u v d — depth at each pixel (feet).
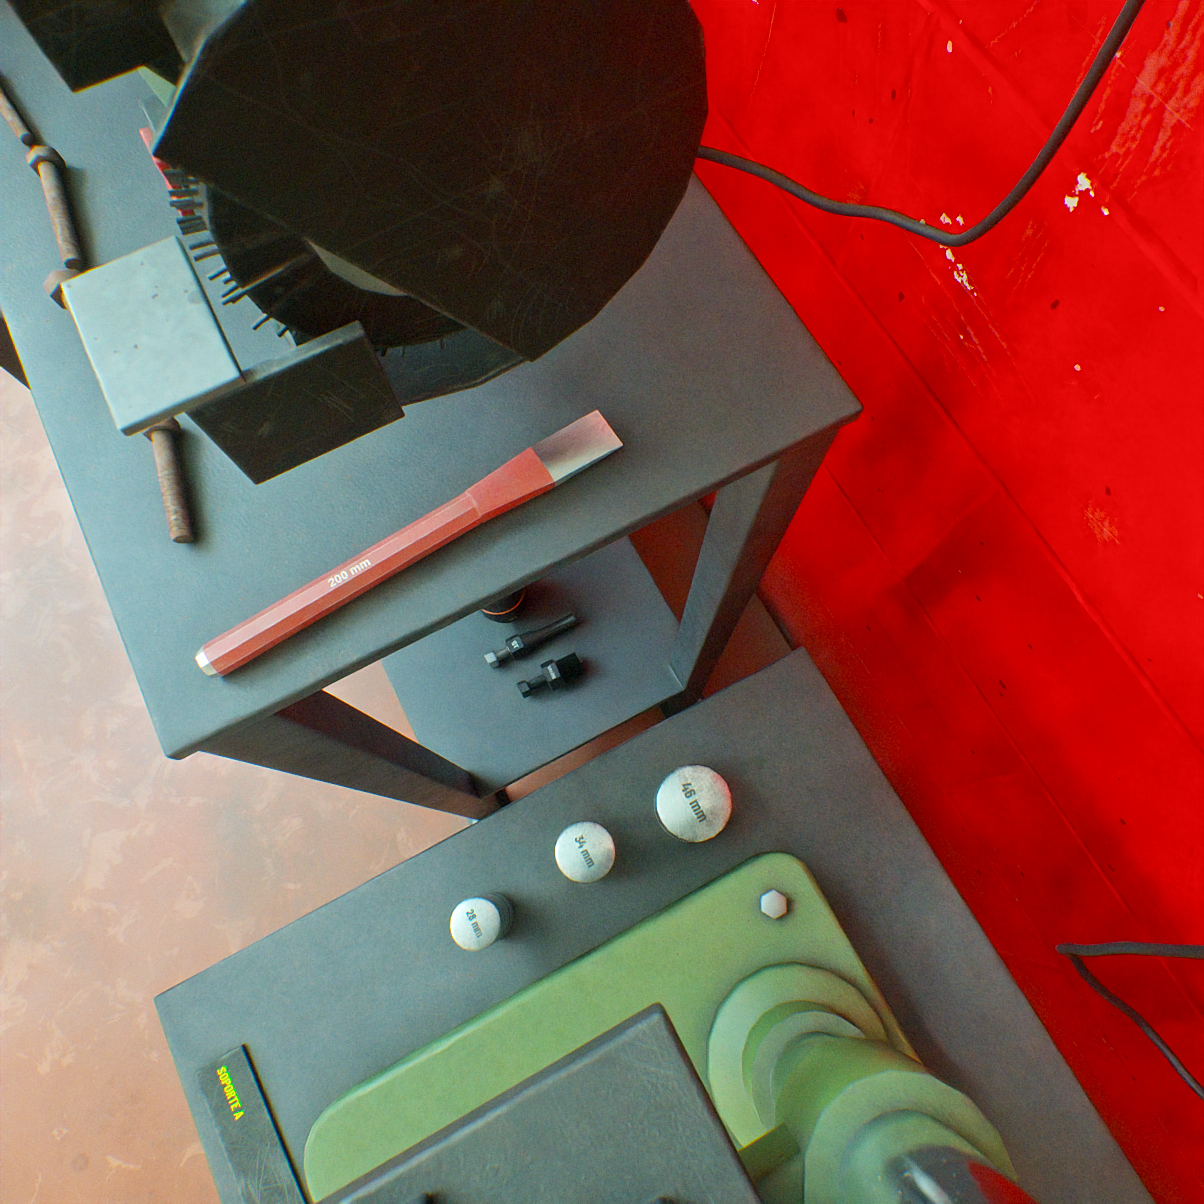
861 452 2.320
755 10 1.821
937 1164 0.763
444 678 3.122
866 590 2.721
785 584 3.407
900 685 2.833
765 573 3.573
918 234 1.340
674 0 0.704
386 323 0.950
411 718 3.079
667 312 1.290
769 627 3.783
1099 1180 1.498
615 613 3.190
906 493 2.205
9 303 1.312
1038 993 3.011
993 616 2.103
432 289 0.867
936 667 2.525
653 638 3.158
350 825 3.545
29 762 3.644
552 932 1.634
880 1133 0.874
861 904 1.642
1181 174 1.145
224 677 1.125
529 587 3.226
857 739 1.739
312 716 1.369
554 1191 0.843
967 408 1.806
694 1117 0.861
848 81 1.660
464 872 1.670
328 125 0.650
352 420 0.954
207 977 1.618
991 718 2.363
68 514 3.999
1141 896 2.093
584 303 1.018
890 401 2.067
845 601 2.923
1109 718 1.868
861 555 2.631
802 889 1.544
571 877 1.478
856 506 2.503
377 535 1.184
